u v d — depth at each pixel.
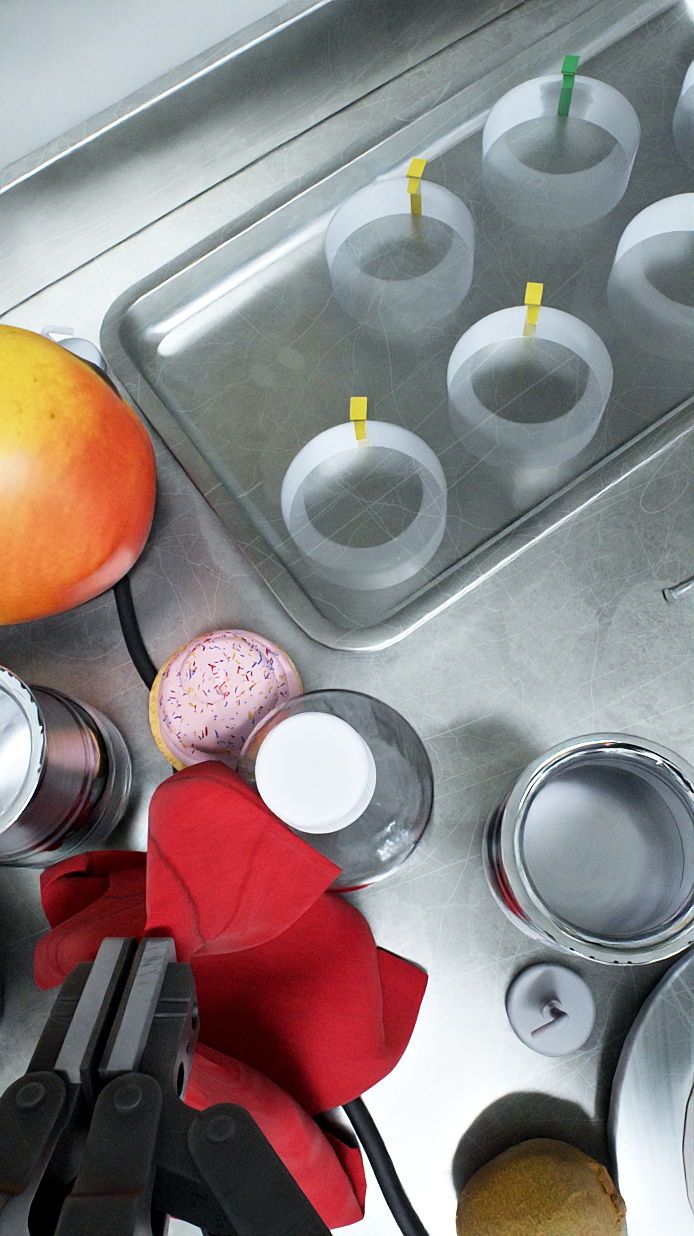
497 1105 0.300
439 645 0.352
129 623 0.362
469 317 0.392
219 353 0.401
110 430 0.305
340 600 0.358
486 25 0.448
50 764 0.284
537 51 0.413
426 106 0.404
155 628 0.368
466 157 0.419
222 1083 0.225
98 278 0.427
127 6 0.357
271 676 0.303
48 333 0.380
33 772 0.265
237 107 0.405
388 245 0.408
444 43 0.443
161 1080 0.159
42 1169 0.142
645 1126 0.274
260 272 0.412
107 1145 0.142
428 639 0.353
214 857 0.214
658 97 0.417
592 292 0.388
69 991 0.180
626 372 0.374
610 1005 0.305
